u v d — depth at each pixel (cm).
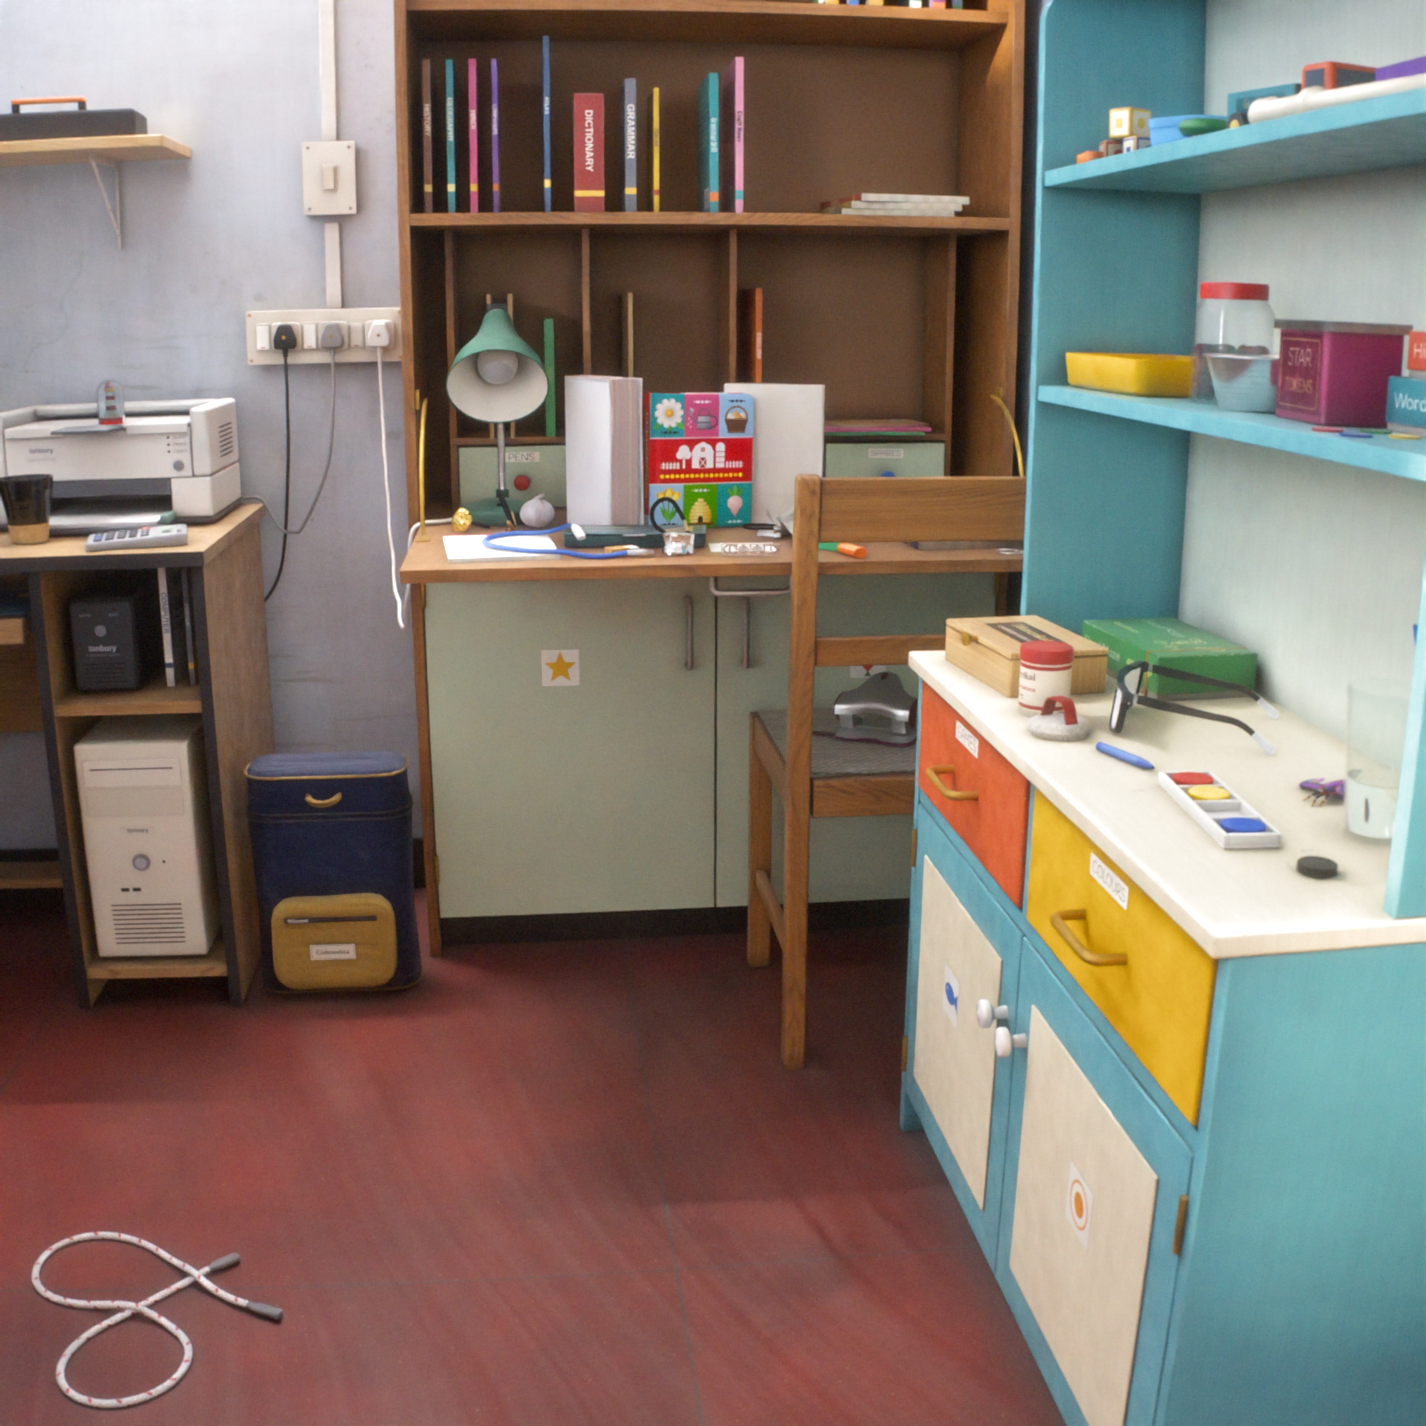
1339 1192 109.2
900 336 269.8
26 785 274.5
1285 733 150.4
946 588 250.3
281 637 273.1
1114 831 122.4
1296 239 152.1
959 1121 171.9
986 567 204.6
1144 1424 117.2
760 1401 149.6
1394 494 136.5
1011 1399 149.1
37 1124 199.9
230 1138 198.4
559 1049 224.8
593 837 254.4
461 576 197.0
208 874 238.8
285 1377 151.8
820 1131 202.0
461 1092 211.9
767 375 269.0
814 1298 166.4
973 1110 166.1
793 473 233.9
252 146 250.9
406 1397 149.5
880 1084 214.4
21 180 247.5
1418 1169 109.7
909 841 261.0
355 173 251.9
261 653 264.1
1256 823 119.8
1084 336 176.9
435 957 256.6
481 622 243.1
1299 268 151.9
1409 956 104.6
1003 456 245.7
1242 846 117.9
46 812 276.2
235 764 237.9
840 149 260.2
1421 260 129.4
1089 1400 129.1
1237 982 103.3
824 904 267.4
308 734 278.2
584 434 226.9
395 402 264.8
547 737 249.1
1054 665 153.9
